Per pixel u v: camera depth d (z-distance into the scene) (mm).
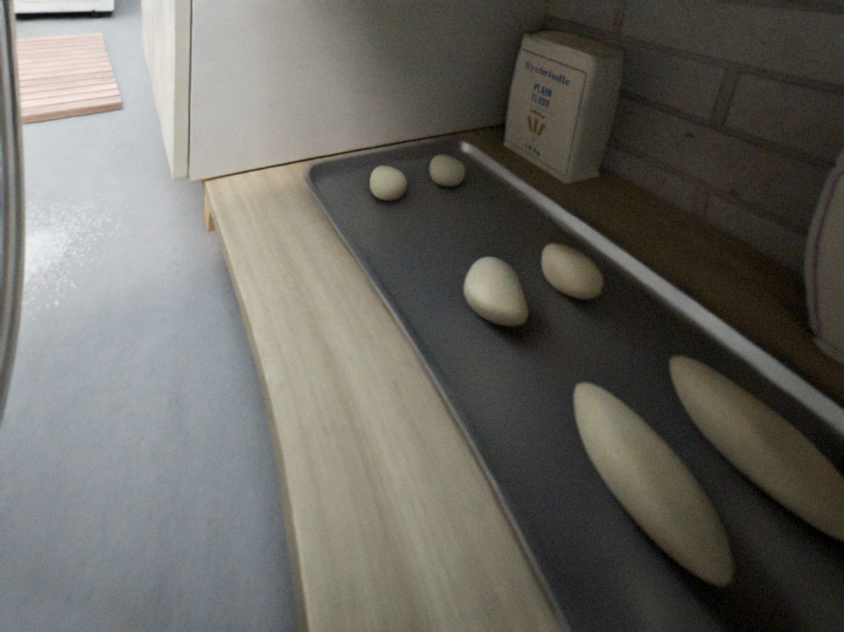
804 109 508
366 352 348
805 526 340
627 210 550
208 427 411
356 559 272
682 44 570
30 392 442
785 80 513
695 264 489
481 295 368
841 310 425
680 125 578
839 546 340
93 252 575
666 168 594
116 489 389
